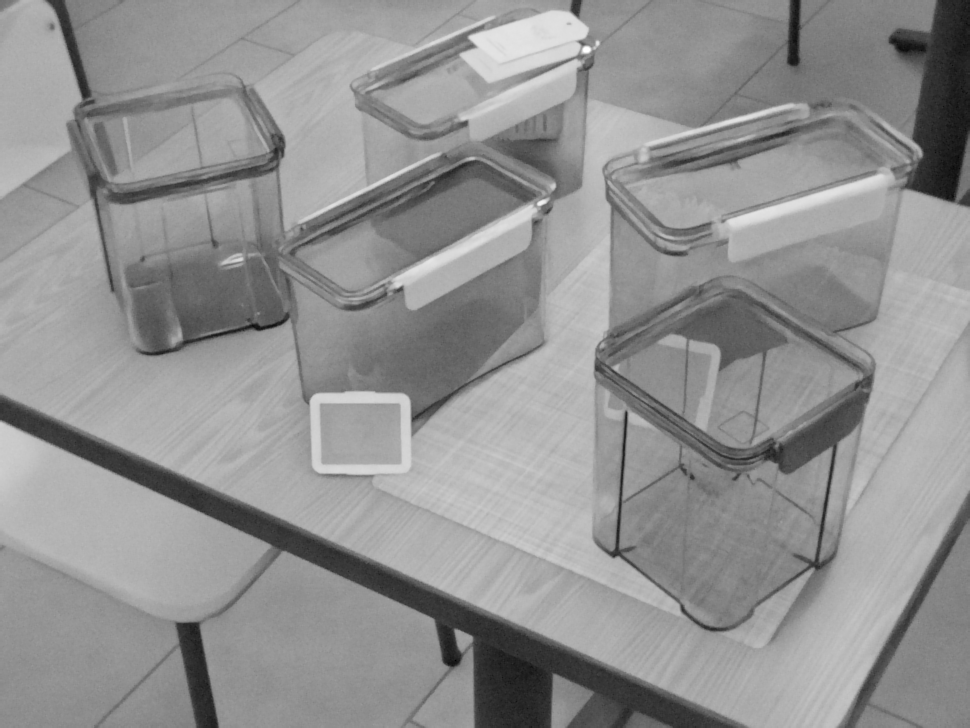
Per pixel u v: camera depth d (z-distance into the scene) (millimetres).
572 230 1370
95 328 1272
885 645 1020
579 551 1082
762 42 3185
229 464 1151
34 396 1210
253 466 1150
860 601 1048
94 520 1525
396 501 1122
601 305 1288
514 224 1142
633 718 1923
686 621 1036
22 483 1564
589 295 1298
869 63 3119
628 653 1016
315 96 1543
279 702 1945
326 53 1607
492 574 1068
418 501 1119
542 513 1109
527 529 1098
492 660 1524
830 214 1149
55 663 1994
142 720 1926
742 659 1012
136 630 2034
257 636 2025
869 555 1079
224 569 1488
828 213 1148
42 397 1209
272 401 1204
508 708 1559
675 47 3172
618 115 1513
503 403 1197
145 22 3266
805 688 994
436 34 3220
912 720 1918
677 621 1036
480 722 1597
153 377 1226
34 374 1229
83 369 1234
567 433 1172
